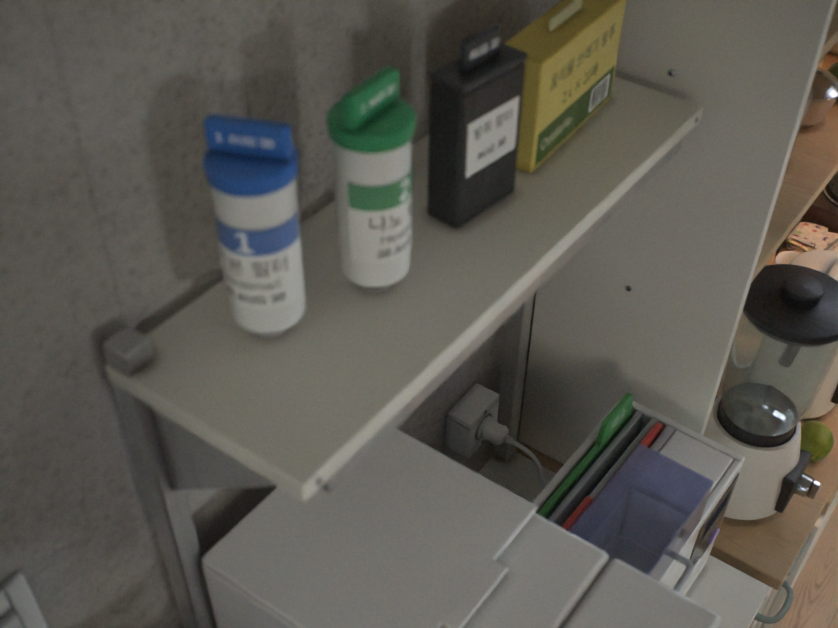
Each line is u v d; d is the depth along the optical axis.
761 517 1.457
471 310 0.767
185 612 0.934
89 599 0.845
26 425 0.697
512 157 0.851
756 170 1.060
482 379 1.383
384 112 0.683
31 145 0.600
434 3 0.893
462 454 1.357
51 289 0.663
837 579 2.366
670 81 1.060
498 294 0.782
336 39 0.800
